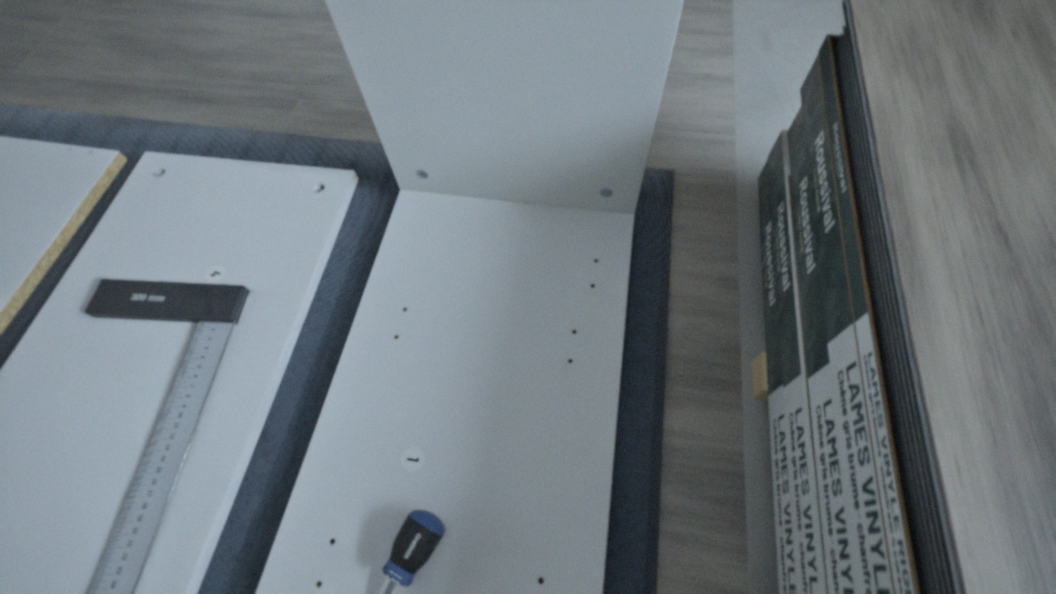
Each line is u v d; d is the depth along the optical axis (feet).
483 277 1.847
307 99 2.424
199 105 2.436
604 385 1.639
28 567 1.473
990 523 0.806
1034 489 0.826
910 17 1.360
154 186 2.119
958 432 0.870
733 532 1.489
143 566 1.450
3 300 1.893
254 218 2.019
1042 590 0.764
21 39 2.721
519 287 1.821
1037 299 0.975
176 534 1.493
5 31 2.758
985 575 0.775
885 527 0.913
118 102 2.468
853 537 1.020
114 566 1.451
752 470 1.565
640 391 1.679
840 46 1.406
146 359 1.756
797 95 2.287
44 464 1.606
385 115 1.713
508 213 1.976
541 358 1.691
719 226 1.984
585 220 1.944
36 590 1.445
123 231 2.017
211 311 1.782
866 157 1.191
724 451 1.594
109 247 1.984
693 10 2.595
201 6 2.797
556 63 1.432
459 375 1.677
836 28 2.478
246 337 1.777
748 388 1.683
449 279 1.850
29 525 1.525
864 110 1.224
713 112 2.265
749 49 2.442
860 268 1.101
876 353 1.008
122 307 1.806
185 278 1.902
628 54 1.372
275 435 1.667
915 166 1.134
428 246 1.921
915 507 0.884
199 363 1.714
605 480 1.505
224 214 2.035
